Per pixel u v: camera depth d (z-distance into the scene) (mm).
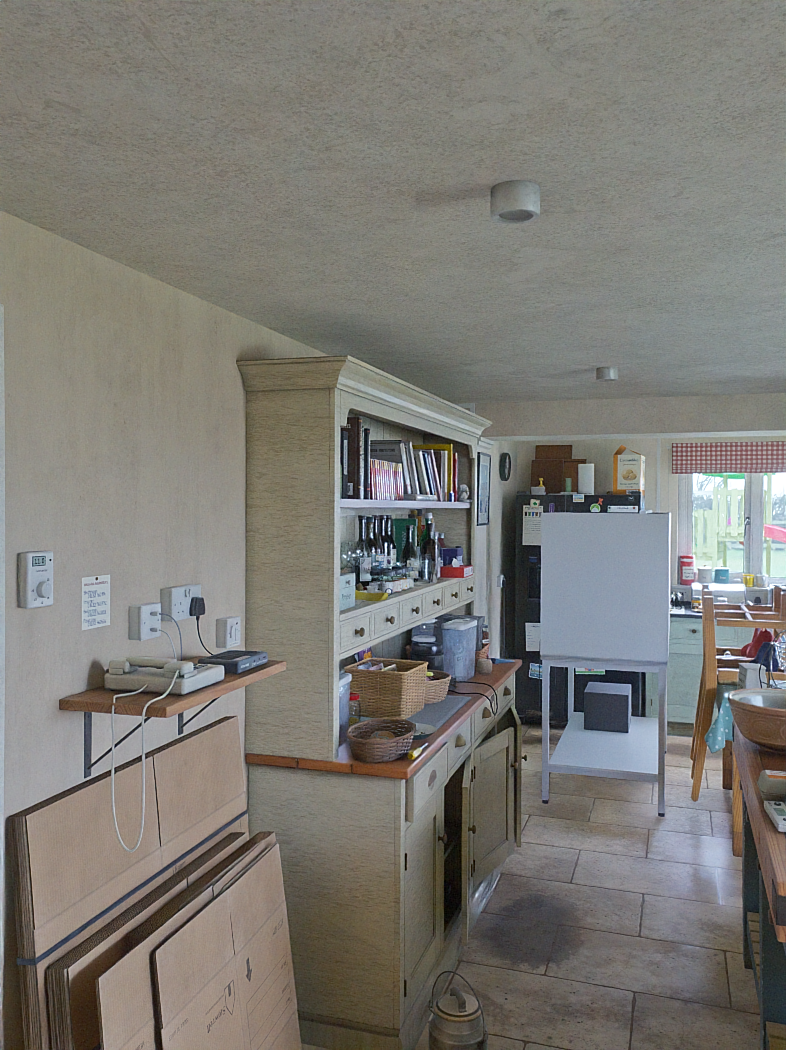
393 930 2693
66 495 1988
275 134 1416
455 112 1334
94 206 1765
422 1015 2883
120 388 2174
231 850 2467
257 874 2413
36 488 1897
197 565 2527
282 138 1431
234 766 2631
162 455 2351
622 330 2950
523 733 6636
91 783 2033
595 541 4956
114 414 2152
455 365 3684
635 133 1408
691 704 6522
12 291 1827
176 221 1849
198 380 2523
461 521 4619
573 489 7231
